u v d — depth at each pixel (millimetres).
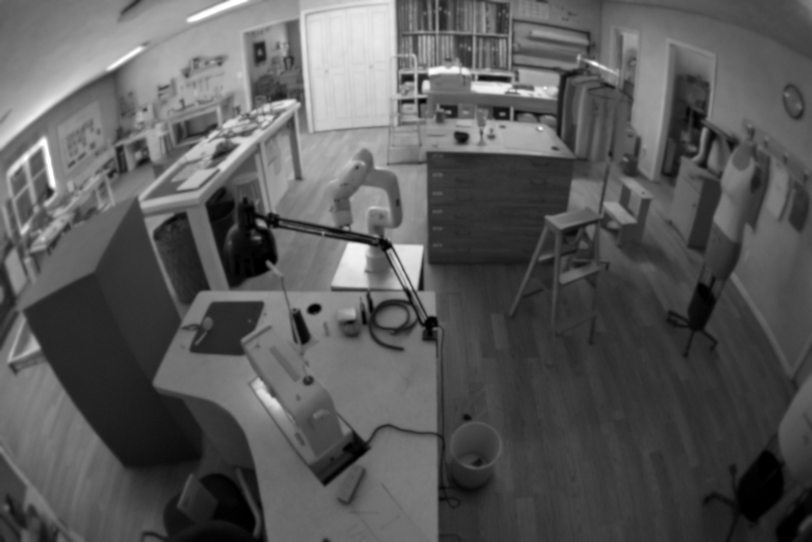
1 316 2154
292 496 944
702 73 4093
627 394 2039
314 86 5629
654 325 2476
